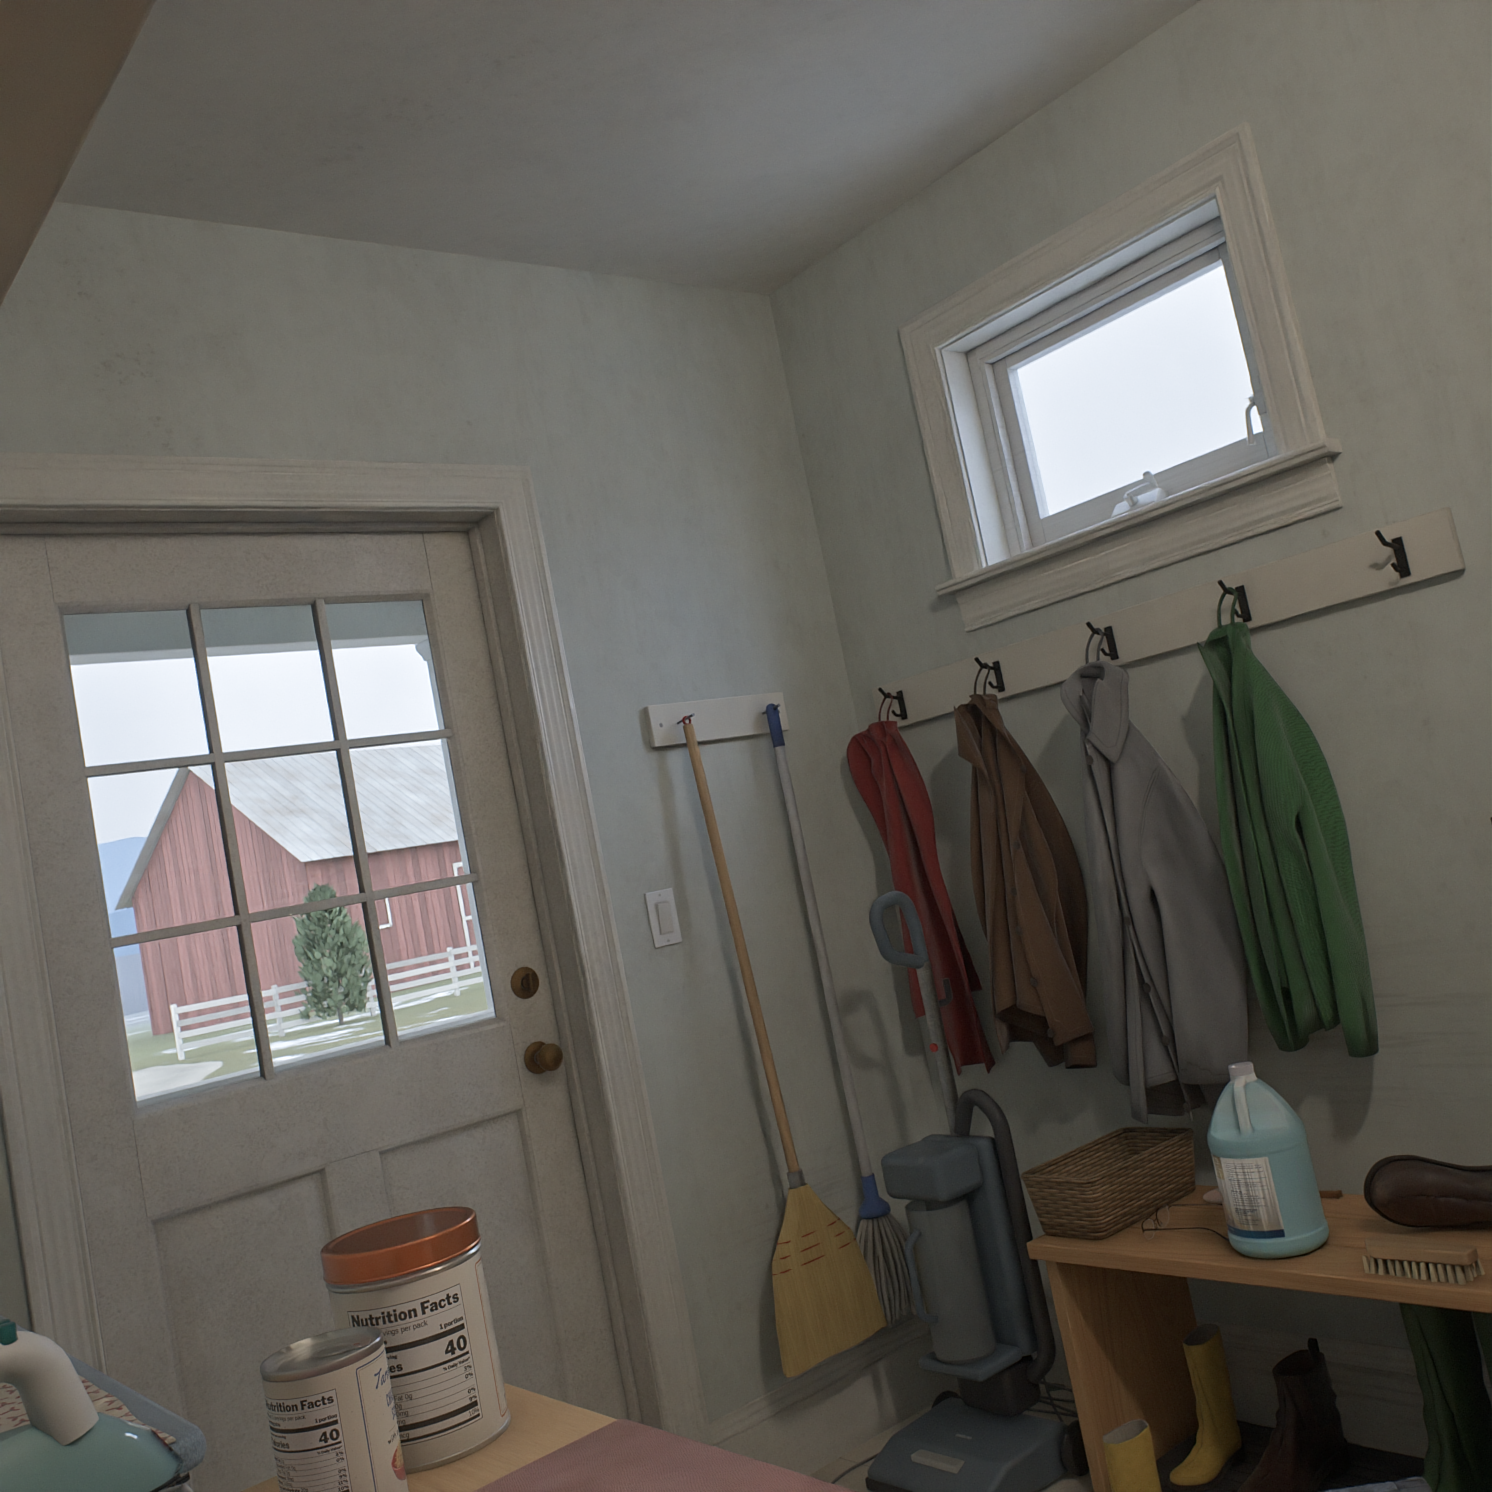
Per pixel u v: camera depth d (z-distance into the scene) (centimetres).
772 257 332.6
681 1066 293.2
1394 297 236.7
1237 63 254.3
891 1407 306.7
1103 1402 259.1
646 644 309.4
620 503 312.8
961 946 320.7
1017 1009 295.9
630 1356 280.8
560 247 305.8
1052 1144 308.6
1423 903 241.8
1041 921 288.3
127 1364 229.4
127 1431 98.3
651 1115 286.5
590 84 246.4
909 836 321.7
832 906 327.1
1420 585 237.5
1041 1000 284.8
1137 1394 265.0
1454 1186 221.7
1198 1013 260.0
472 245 296.9
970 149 298.5
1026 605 300.0
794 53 249.4
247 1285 243.3
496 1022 281.7
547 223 293.8
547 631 292.8
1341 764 250.8
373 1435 79.5
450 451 288.8
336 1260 90.0
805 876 315.8
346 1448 78.5
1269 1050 266.6
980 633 311.5
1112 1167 257.5
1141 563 277.6
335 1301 90.6
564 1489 80.6
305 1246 250.5
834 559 344.7
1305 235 247.4
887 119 279.0
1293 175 248.1
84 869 240.3
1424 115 230.4
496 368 299.8
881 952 285.3
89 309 249.4
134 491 246.7
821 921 324.2
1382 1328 254.2
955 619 316.7
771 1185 301.1
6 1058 216.8
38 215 44.5
